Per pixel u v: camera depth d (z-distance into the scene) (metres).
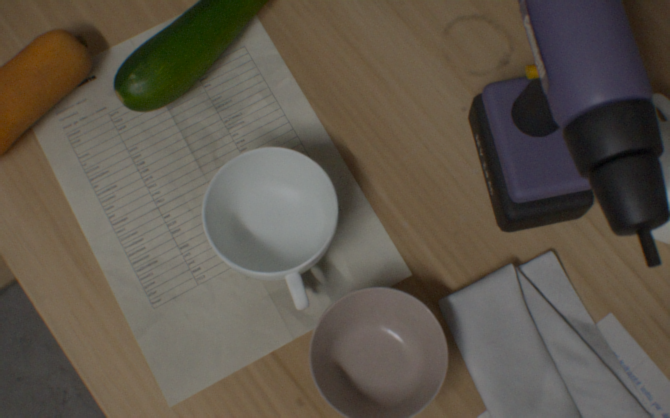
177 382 0.661
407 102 0.730
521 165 0.638
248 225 0.686
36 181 0.711
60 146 0.719
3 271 1.548
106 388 0.660
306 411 0.654
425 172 0.711
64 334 0.673
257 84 0.735
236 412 0.654
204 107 0.729
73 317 0.677
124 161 0.715
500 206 0.666
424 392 0.624
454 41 0.747
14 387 1.551
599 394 0.650
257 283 0.683
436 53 0.744
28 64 0.688
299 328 0.673
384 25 0.752
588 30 0.499
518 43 0.746
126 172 0.712
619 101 0.491
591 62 0.493
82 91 0.734
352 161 0.715
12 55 0.745
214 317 0.675
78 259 0.691
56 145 0.719
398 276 0.685
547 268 0.679
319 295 0.680
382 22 0.753
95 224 0.699
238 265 0.627
